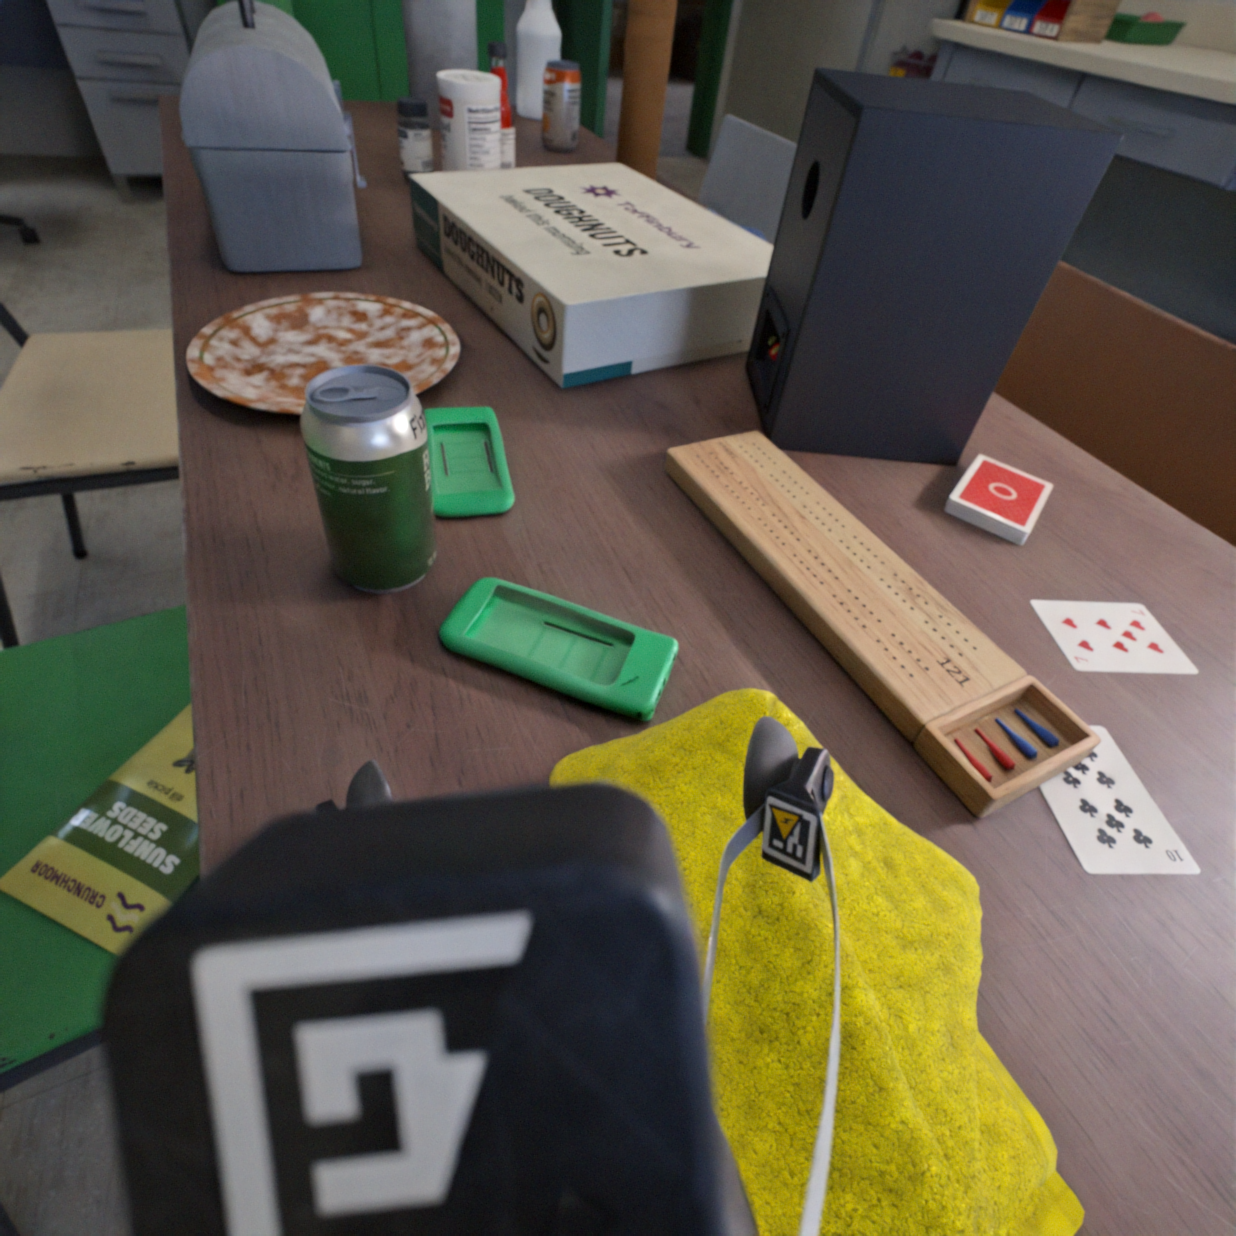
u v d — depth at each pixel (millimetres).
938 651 420
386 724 372
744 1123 238
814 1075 238
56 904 549
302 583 438
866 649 415
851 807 326
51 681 699
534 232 706
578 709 391
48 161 3174
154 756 622
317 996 60
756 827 224
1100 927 330
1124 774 394
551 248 678
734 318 694
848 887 290
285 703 375
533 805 75
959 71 2103
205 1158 60
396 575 421
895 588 457
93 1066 866
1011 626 473
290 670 390
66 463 942
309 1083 60
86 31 2540
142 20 2573
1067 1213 252
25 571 1425
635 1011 60
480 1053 60
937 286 507
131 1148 60
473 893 59
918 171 457
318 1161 61
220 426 550
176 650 740
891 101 454
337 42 3014
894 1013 256
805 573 459
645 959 60
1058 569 522
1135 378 811
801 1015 245
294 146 689
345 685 387
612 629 431
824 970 249
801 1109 235
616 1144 61
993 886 340
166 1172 60
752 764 237
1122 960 321
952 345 537
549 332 625
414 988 60
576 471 551
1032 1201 253
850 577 460
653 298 629
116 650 732
